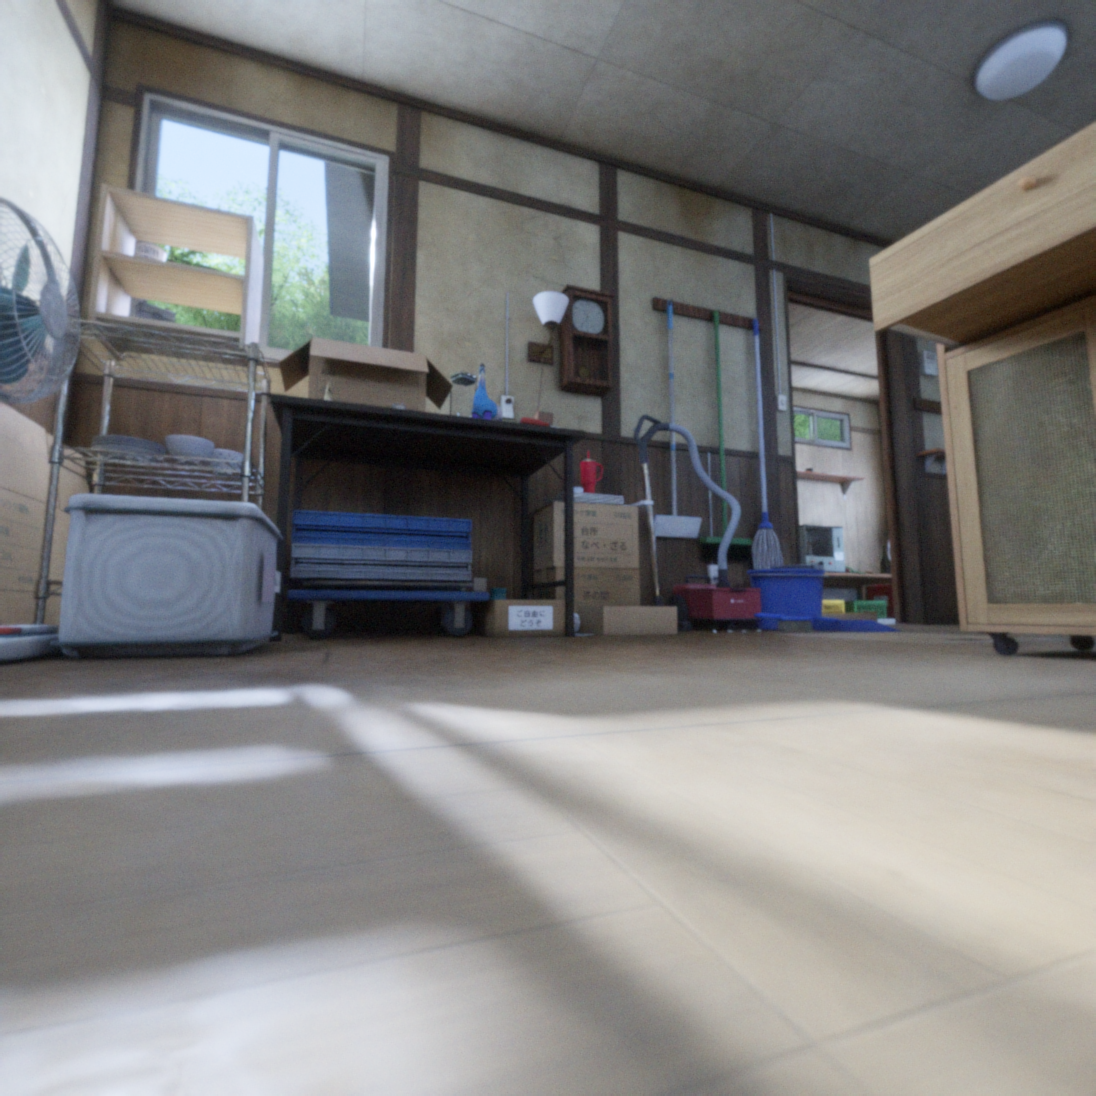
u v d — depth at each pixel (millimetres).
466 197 2677
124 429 2099
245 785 303
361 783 307
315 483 2308
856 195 3241
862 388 6072
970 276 1007
